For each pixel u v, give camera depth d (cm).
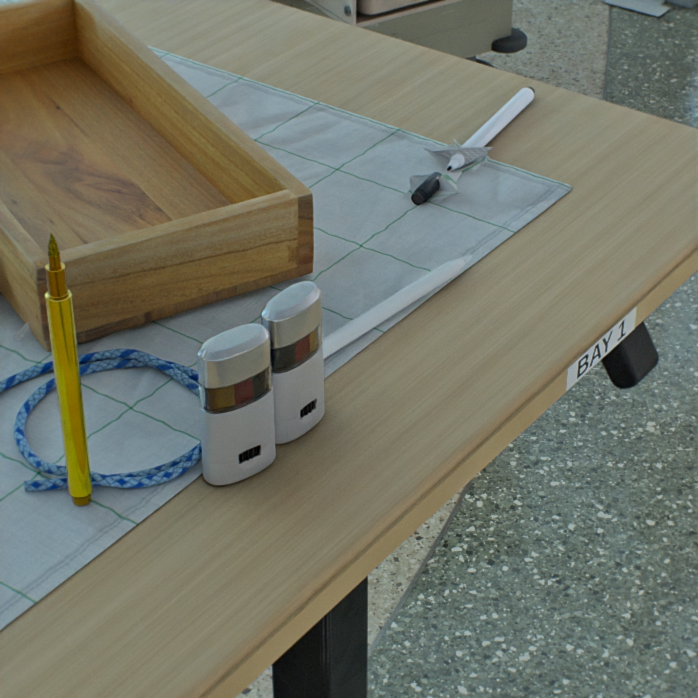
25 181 97.6
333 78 111.3
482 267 92.2
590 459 220.2
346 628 128.2
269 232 88.0
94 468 77.9
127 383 83.3
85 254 83.1
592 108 107.7
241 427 75.6
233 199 95.0
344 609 126.9
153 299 86.4
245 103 108.1
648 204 97.8
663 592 199.7
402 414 81.4
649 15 335.1
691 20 333.1
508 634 194.0
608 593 199.6
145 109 103.1
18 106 105.4
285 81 110.9
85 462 74.3
